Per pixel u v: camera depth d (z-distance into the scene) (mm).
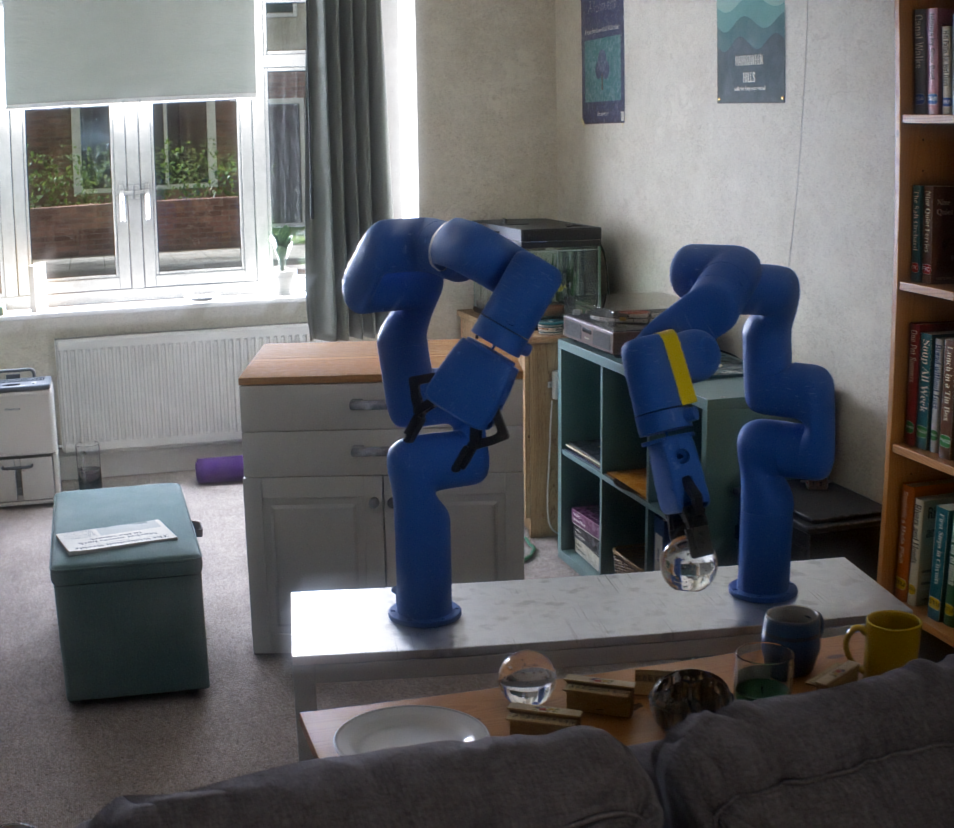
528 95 5228
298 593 2373
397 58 5646
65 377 5485
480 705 1788
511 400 3519
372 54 5131
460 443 2186
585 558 4329
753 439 2236
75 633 3239
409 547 2185
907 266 2604
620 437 4039
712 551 1737
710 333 1953
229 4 5392
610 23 4655
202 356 5631
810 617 1869
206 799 1222
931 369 2577
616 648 2145
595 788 1274
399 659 2102
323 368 3609
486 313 1774
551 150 5302
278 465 3543
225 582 4270
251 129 5639
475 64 5142
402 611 2223
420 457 2148
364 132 5148
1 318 5316
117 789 2857
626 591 2351
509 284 1760
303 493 3560
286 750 3064
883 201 3121
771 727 1371
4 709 3270
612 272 4860
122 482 5560
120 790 2853
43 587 4222
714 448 3327
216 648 3704
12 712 3253
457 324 5346
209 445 5760
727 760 1329
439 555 2192
